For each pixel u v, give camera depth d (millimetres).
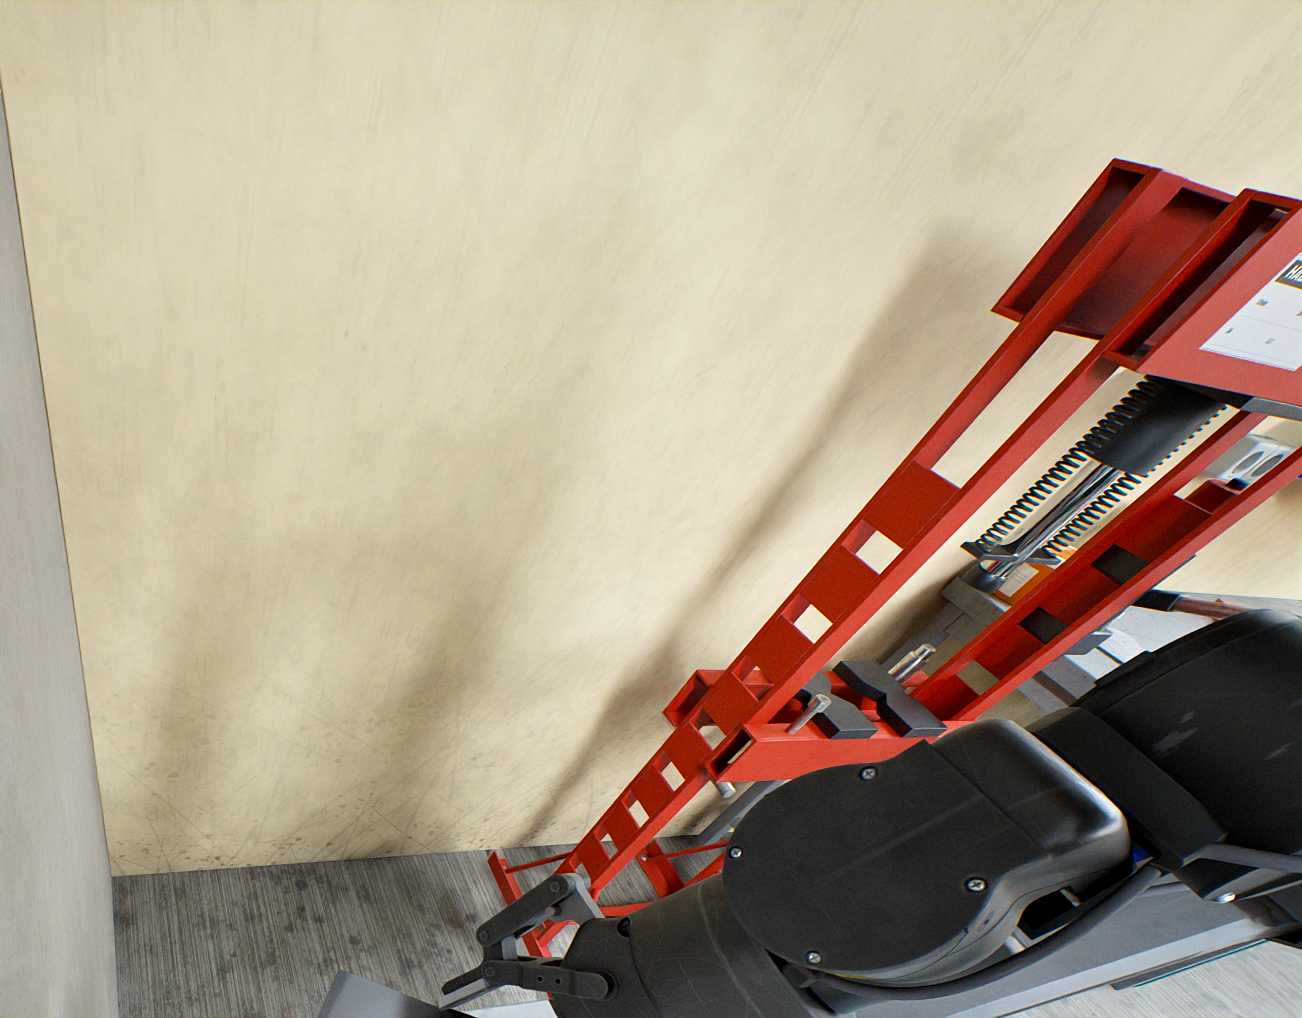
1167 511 959
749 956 224
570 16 615
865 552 1246
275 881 1690
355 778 1490
